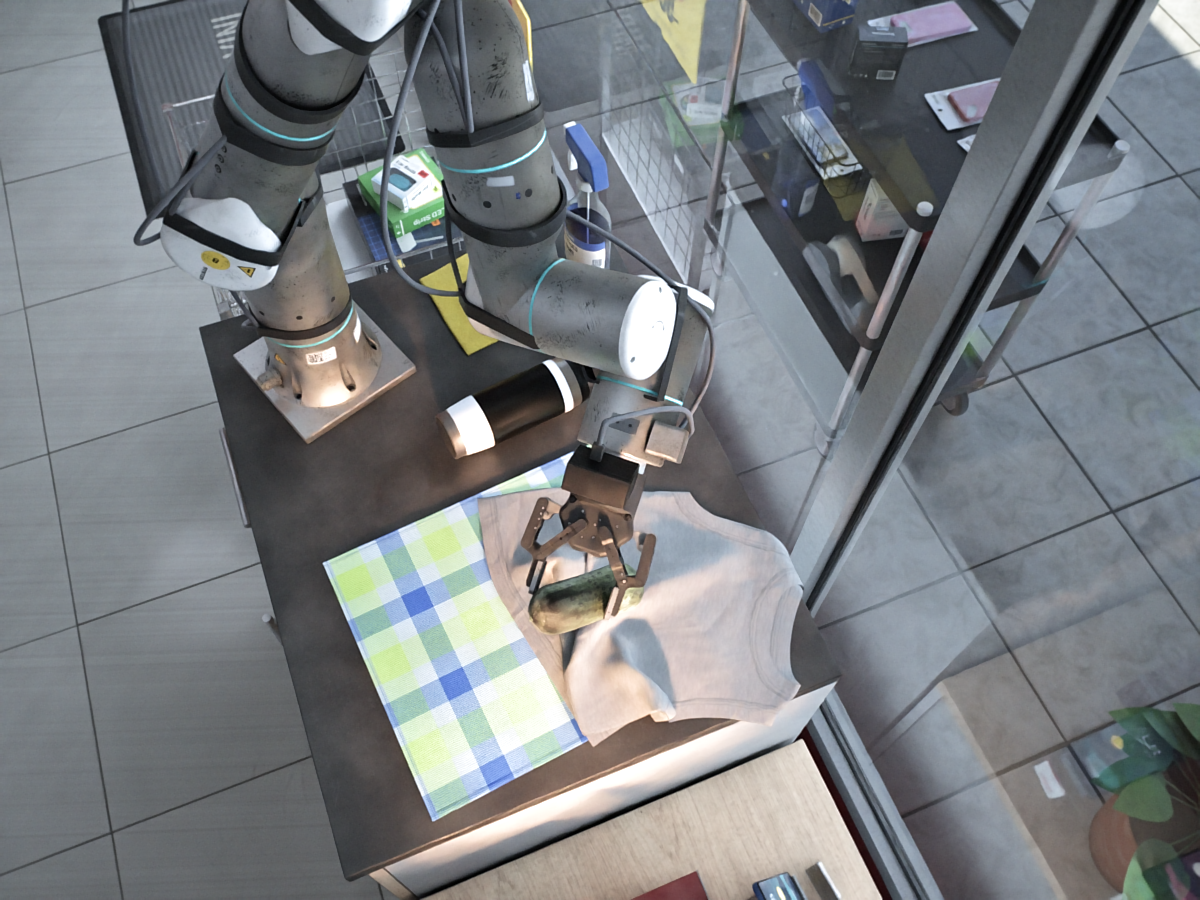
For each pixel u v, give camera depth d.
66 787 2.040
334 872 1.971
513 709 1.221
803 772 1.468
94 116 2.949
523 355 1.475
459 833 1.163
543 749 1.199
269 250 1.057
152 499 2.354
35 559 2.278
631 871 1.400
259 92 0.869
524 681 1.238
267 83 0.867
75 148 2.886
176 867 1.971
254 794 2.040
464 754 1.194
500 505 1.350
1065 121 0.765
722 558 1.312
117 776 2.052
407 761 1.189
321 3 0.770
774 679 1.245
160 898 1.944
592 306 1.001
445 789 1.175
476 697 1.227
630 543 1.327
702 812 1.439
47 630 2.198
